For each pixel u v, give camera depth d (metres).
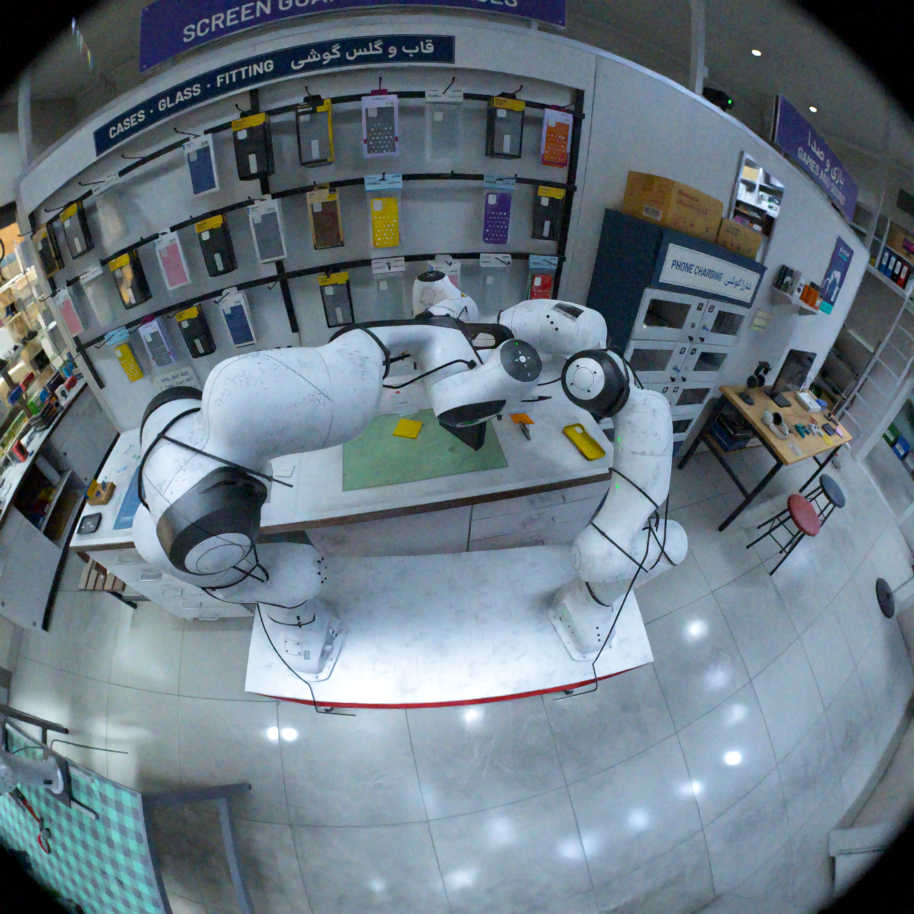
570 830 0.824
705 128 0.597
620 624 0.793
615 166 0.771
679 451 2.160
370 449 1.016
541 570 0.912
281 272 0.877
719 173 0.737
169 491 0.228
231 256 0.746
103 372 0.889
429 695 0.691
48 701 0.772
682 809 0.776
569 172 0.782
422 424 1.083
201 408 0.265
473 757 1.088
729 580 1.555
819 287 1.051
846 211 0.685
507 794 0.969
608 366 0.479
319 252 0.880
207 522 0.230
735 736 0.956
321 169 0.687
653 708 1.158
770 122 1.569
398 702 0.677
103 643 1.180
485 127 0.667
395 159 0.712
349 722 1.173
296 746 1.071
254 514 0.274
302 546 0.548
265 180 0.650
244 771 0.944
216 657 1.292
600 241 0.977
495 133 0.628
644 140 0.683
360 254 0.918
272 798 0.883
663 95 0.529
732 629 1.354
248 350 1.059
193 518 0.224
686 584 1.572
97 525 0.770
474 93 0.560
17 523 1.017
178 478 0.233
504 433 1.072
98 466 2.000
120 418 1.063
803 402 1.567
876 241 1.056
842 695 0.836
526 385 0.468
